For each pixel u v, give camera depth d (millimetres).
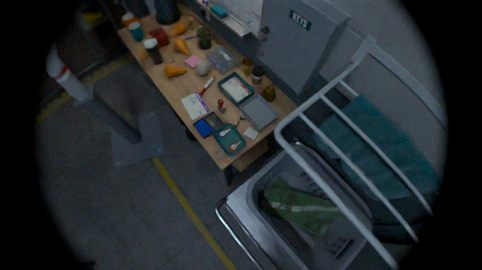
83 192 1527
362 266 848
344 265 603
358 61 548
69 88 919
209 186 1612
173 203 1542
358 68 566
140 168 1648
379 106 581
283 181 941
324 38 520
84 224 1417
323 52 558
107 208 1490
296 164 884
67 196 1499
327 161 1035
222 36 1134
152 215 1493
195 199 1563
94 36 2353
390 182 543
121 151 1691
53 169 1587
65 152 1666
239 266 1370
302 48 611
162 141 1748
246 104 927
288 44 650
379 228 967
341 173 989
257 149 1471
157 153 1699
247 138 860
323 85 735
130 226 1446
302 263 607
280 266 795
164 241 1418
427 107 443
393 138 455
